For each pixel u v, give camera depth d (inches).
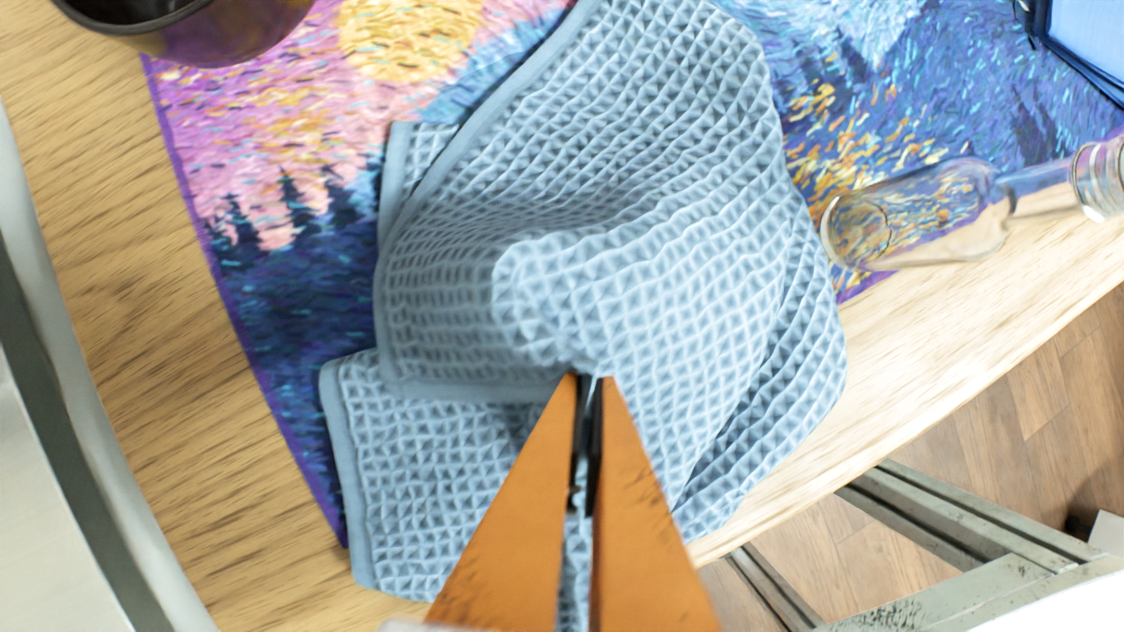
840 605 45.37
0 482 9.49
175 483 8.99
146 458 8.95
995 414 46.19
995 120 9.77
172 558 12.21
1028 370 46.42
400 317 8.12
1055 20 9.23
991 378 9.79
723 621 44.78
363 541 8.82
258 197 9.04
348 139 9.12
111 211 8.91
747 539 9.54
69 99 8.83
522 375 6.50
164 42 6.59
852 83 9.58
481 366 7.09
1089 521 47.05
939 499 15.30
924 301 9.70
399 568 8.69
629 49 9.05
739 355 8.09
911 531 16.09
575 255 6.68
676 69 8.89
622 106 9.06
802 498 9.57
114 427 8.91
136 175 8.94
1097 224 9.97
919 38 9.68
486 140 8.84
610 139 8.84
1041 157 9.84
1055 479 46.72
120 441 8.92
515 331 6.07
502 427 8.70
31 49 8.77
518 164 8.75
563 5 9.30
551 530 3.88
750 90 8.44
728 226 7.99
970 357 9.76
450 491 8.79
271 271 9.06
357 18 9.12
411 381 8.30
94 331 8.89
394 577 8.65
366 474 9.01
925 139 9.66
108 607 9.63
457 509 8.79
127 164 8.93
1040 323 9.87
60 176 8.83
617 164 8.54
